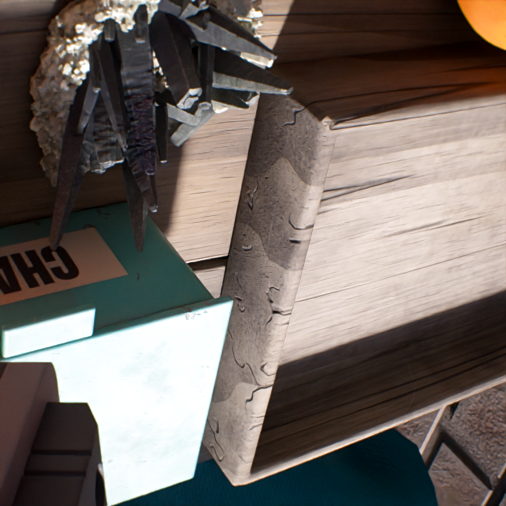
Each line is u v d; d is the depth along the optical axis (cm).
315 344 48.5
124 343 31.9
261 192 38.7
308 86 35.7
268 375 42.1
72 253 34.0
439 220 47.4
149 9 29.6
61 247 34.1
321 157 35.2
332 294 46.6
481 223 49.6
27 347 29.7
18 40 30.3
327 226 43.2
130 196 32.3
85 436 11.4
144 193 31.3
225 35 28.5
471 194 47.5
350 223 43.9
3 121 32.0
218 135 37.5
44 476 10.7
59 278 32.9
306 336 47.7
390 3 37.7
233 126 37.7
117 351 32.0
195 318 33.0
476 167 46.3
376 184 43.1
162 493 66.6
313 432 49.3
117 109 29.7
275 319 40.1
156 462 37.2
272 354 41.3
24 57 30.9
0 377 11.8
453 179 45.9
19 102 31.9
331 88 35.9
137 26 29.4
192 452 38.0
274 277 39.3
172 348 33.4
